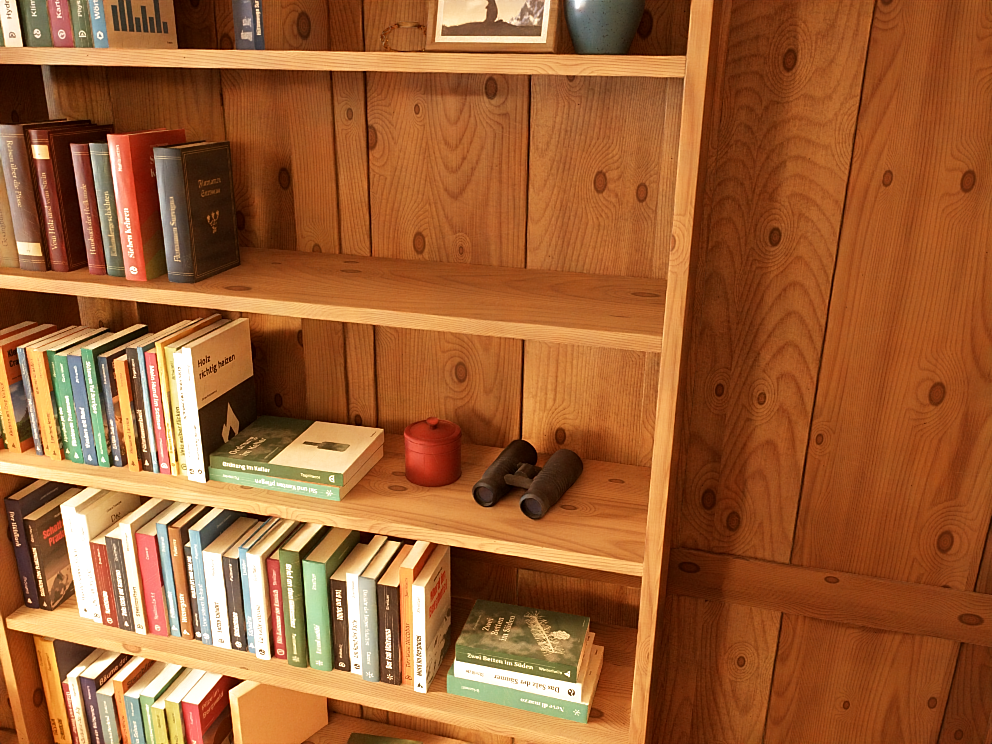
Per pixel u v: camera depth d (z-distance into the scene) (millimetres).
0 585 1509
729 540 1439
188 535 1429
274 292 1202
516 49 1073
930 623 1378
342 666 1405
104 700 1581
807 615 1431
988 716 1416
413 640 1334
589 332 1060
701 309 1315
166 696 1570
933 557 1354
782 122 1208
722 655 1514
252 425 1442
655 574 1139
